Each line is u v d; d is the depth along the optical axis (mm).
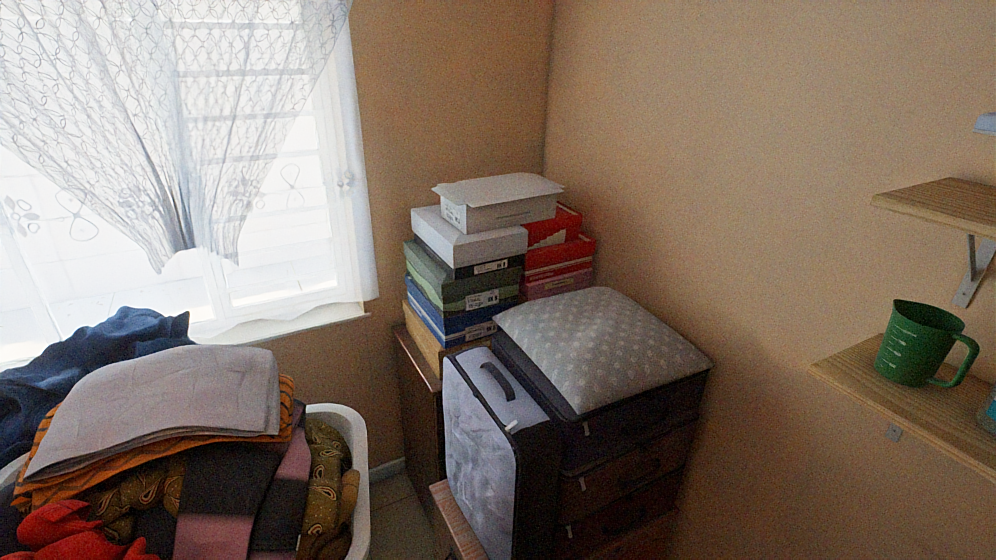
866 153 969
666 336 1296
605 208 1689
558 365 1231
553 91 1816
